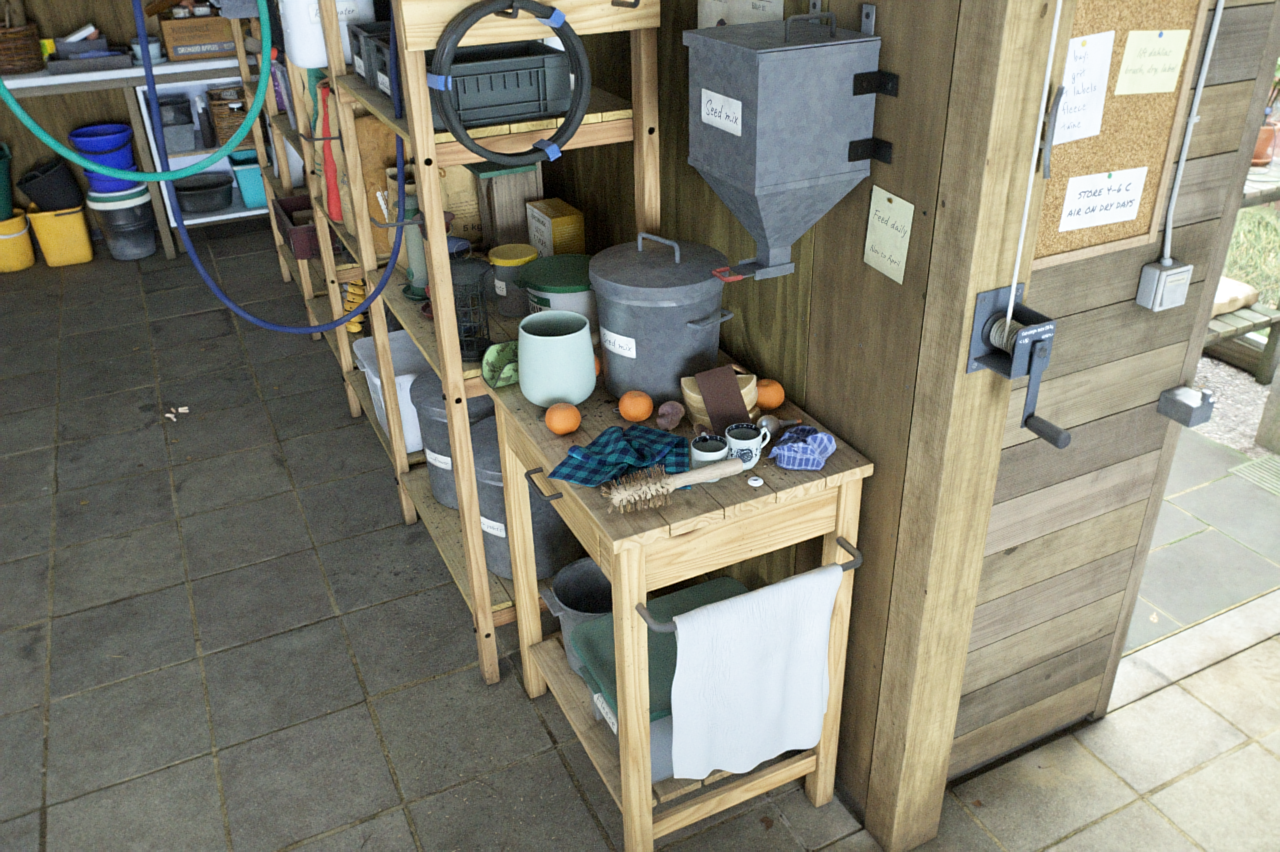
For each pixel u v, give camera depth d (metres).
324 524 3.173
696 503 1.681
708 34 1.568
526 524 2.262
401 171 2.130
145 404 3.908
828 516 1.829
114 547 3.091
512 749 2.356
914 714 1.888
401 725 2.430
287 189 4.077
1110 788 2.221
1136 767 2.270
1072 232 1.642
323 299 4.292
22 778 2.314
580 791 2.247
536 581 2.344
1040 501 1.932
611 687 1.970
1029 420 1.502
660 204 2.333
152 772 2.324
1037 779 2.246
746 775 2.274
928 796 2.035
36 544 3.113
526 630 2.393
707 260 1.936
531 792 2.246
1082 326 1.768
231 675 2.592
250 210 5.427
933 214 1.513
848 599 1.938
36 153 5.365
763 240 1.692
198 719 2.461
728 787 2.058
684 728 1.770
